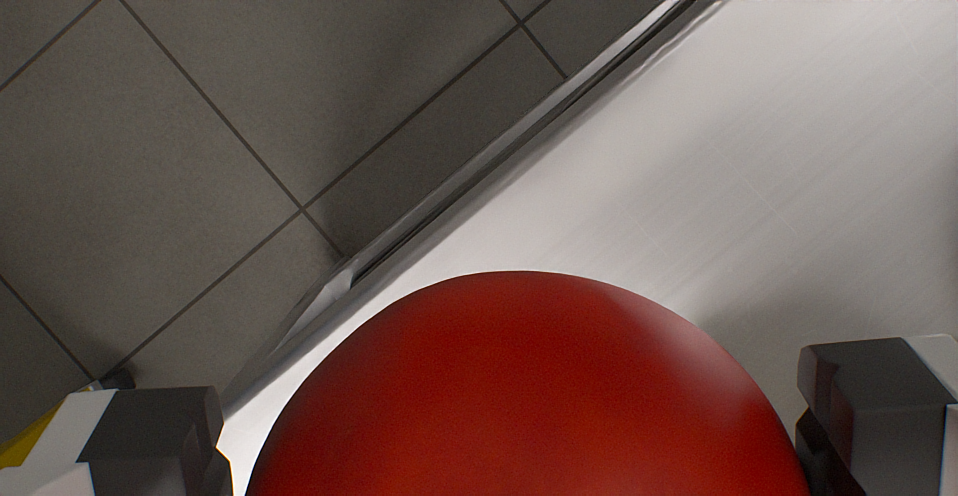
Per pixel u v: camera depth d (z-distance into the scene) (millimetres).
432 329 111
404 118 1212
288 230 1235
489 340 108
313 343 324
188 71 1212
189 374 1264
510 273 124
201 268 1245
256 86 1212
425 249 319
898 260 314
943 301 315
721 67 308
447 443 101
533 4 1189
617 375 106
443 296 117
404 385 106
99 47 1211
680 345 115
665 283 317
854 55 306
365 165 1221
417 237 342
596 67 999
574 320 112
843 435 108
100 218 1240
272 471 113
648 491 99
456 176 1018
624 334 112
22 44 1214
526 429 101
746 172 312
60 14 1208
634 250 316
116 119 1223
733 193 313
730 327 319
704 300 318
